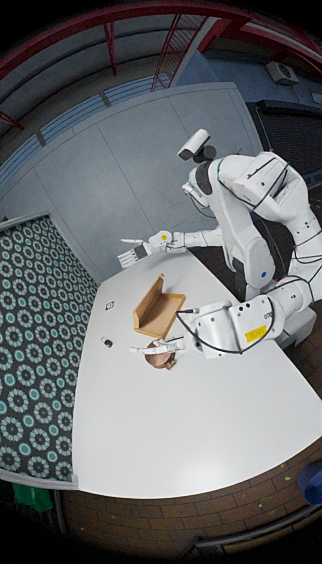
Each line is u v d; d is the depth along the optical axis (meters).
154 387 0.442
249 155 2.116
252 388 0.324
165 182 2.136
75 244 2.248
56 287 0.768
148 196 2.186
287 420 0.215
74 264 1.071
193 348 0.300
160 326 0.651
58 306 0.718
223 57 1.073
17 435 0.170
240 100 1.538
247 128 1.847
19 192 1.575
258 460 0.169
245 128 1.846
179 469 0.210
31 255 0.651
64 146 1.494
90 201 2.012
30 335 0.463
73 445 0.305
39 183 1.638
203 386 0.389
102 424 0.371
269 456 0.165
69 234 2.149
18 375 0.319
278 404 0.258
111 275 2.651
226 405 0.319
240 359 0.406
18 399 0.263
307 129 2.177
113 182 1.967
